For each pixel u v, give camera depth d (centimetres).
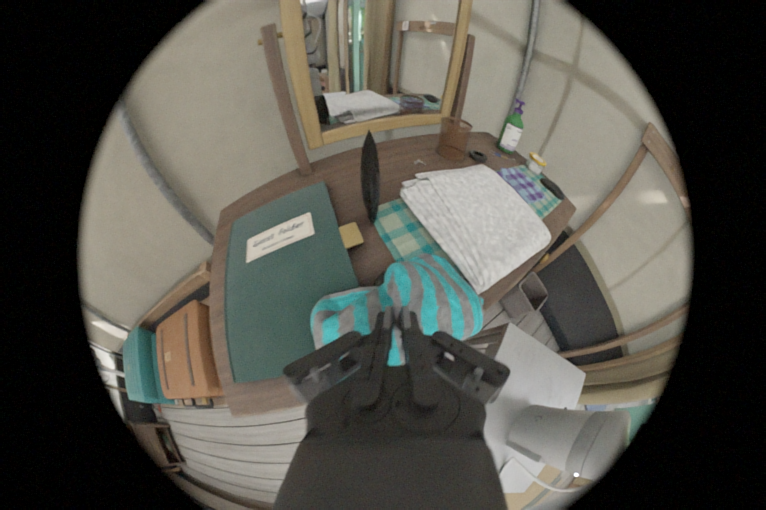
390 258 25.7
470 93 43.5
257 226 26.8
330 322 16.1
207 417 43.8
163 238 26.4
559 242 62.8
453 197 27.5
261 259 23.4
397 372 7.9
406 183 33.6
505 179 36.5
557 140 41.8
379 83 26.9
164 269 32.2
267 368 15.8
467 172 31.8
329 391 6.5
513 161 43.5
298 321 19.1
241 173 34.8
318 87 22.7
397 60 22.6
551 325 78.7
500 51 26.0
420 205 27.7
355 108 30.6
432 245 26.6
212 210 36.6
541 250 26.3
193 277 36.8
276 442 50.1
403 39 17.9
